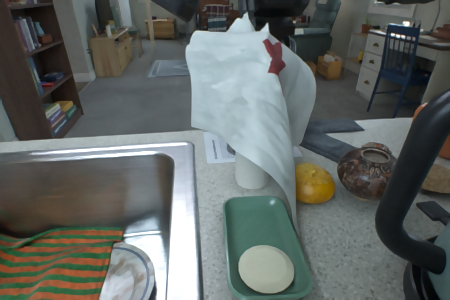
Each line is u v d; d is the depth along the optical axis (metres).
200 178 0.454
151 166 0.535
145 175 0.542
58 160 0.506
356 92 3.678
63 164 0.511
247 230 0.349
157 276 0.511
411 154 0.208
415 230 0.355
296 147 0.541
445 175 0.426
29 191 0.525
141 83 4.176
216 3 7.953
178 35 8.308
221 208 0.392
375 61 3.242
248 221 0.363
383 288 0.287
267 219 0.366
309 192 0.387
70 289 0.474
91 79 4.252
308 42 4.423
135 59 5.609
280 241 0.334
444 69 2.491
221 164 0.490
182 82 4.211
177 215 0.377
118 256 0.531
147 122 2.951
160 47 6.756
